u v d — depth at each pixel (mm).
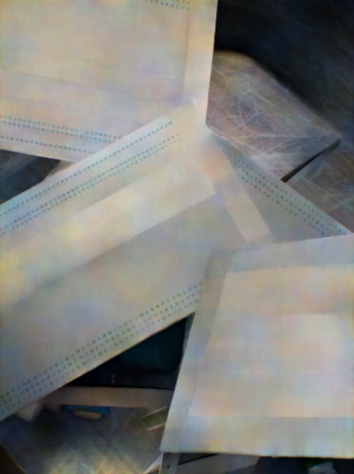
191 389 564
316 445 498
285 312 548
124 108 637
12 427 620
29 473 606
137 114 640
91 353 591
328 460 584
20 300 604
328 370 513
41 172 693
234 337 561
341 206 688
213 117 727
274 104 731
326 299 534
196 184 612
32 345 596
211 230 602
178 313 591
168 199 611
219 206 606
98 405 595
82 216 614
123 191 615
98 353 590
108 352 590
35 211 619
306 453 500
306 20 687
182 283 596
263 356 543
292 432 511
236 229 601
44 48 622
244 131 720
